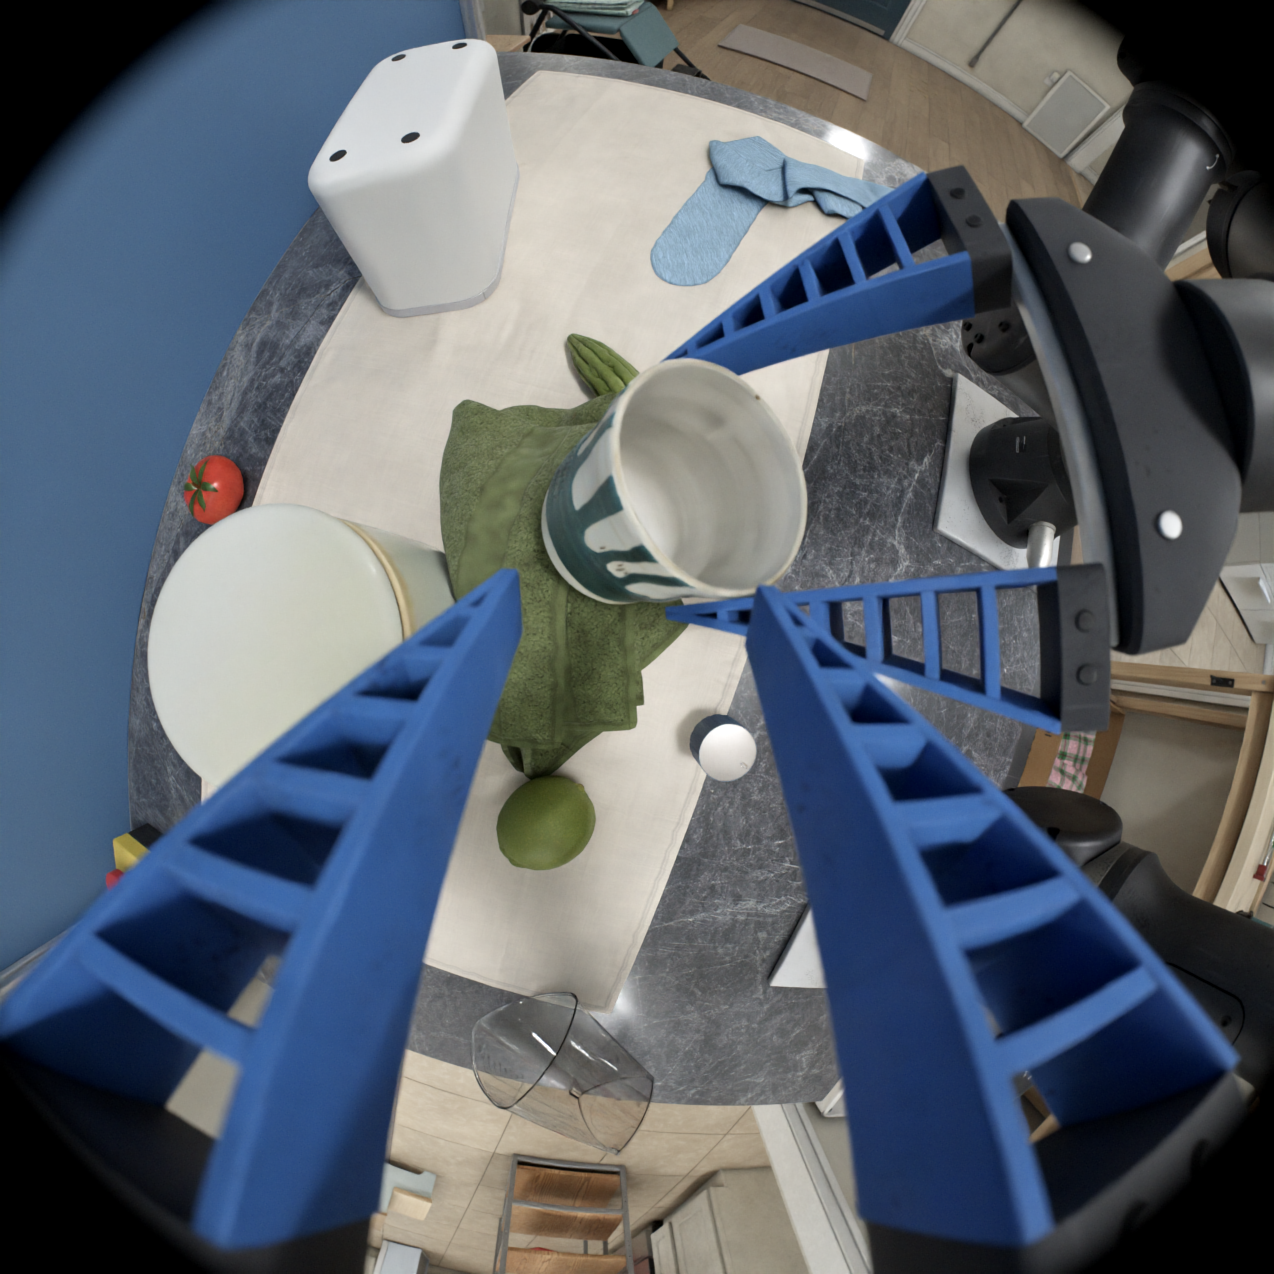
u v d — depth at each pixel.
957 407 0.335
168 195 0.125
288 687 0.155
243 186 0.183
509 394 0.309
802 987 0.353
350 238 0.198
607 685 0.266
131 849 0.242
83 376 0.144
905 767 0.061
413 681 0.070
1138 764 0.977
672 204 0.313
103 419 0.179
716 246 0.316
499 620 0.087
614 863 0.330
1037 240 0.058
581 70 0.293
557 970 0.330
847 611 0.340
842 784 0.055
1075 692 0.071
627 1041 0.340
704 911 0.339
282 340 0.287
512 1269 0.684
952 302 0.090
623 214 0.310
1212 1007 0.053
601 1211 0.930
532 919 0.326
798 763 0.071
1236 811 0.402
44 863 0.159
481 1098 1.123
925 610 0.095
